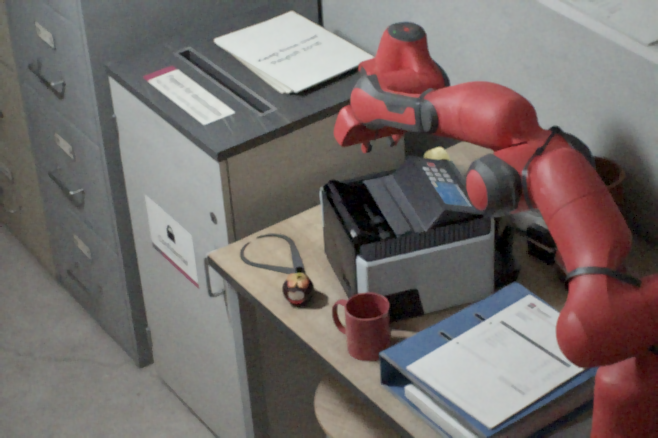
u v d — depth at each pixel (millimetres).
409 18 3546
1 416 3922
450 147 3420
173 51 3497
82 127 3723
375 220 3000
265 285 3053
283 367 3545
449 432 2671
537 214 3141
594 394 2458
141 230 3678
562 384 2653
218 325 3495
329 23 3857
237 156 3180
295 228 3204
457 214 2890
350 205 3012
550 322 2784
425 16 3488
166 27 3606
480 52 3362
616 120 3060
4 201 4512
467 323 2803
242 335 3241
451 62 3471
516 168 2490
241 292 3074
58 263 4294
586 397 2713
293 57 3405
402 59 2870
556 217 2407
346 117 2999
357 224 2950
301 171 3302
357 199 3057
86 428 3869
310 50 3427
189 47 3505
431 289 2917
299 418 3656
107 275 3979
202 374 3700
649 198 3065
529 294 2860
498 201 2492
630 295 2319
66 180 3970
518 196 2495
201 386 3737
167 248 3577
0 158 4386
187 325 3659
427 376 2685
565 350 2319
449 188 2963
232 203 3230
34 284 4371
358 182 3082
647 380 2380
